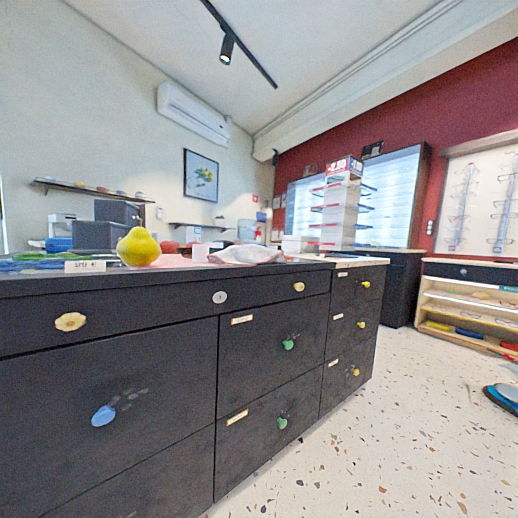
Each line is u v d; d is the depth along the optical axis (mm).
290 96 2265
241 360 520
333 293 736
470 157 1700
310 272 641
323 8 1404
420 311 1806
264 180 3539
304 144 3179
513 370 980
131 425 381
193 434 464
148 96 1921
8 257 483
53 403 310
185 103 2020
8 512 296
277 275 557
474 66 1680
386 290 1848
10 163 1317
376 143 2309
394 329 1861
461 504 606
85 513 355
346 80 1923
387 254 1834
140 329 382
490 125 1618
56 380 309
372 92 1756
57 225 1367
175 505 459
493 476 685
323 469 686
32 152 1386
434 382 1151
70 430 327
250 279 504
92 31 1558
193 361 440
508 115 1544
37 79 1367
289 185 3197
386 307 1852
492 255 1615
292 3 1382
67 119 1504
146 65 1878
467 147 1554
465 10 1273
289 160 3456
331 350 779
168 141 2121
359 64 1786
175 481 452
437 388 1103
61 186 1402
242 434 555
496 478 679
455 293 1732
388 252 1827
